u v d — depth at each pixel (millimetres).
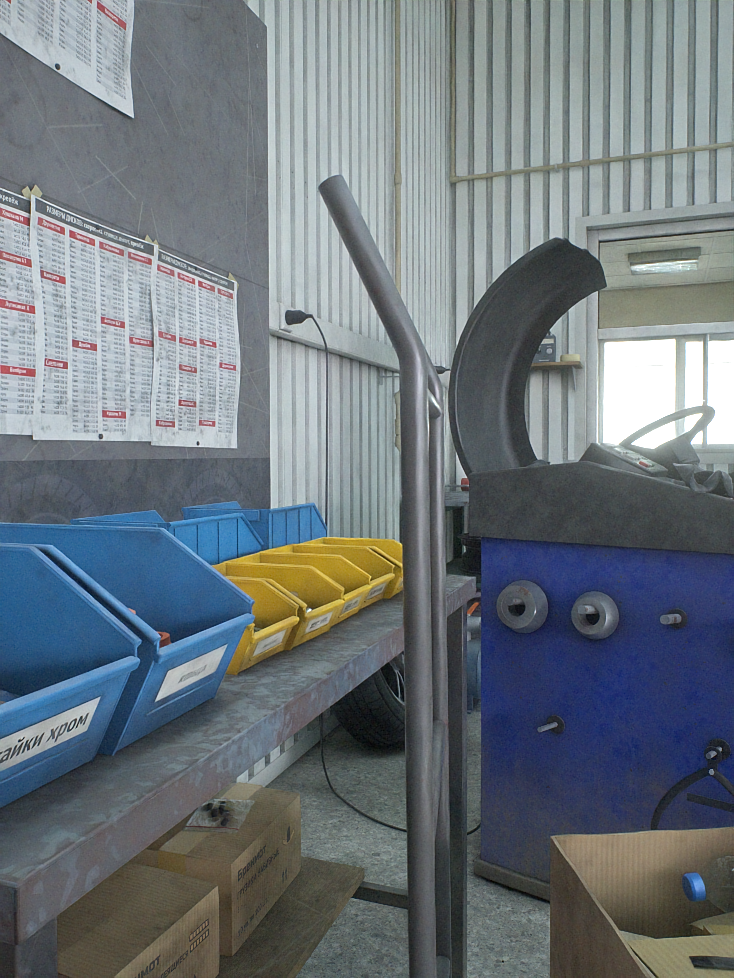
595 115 4066
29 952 414
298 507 1314
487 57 4259
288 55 2468
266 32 2166
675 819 1569
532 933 1631
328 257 2807
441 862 1063
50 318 1397
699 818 1542
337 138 2846
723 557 1502
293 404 2544
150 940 1007
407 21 3612
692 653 1541
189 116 1818
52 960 429
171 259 1749
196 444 1850
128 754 555
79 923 1047
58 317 1418
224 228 1967
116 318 1577
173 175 1760
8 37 1309
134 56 1628
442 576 1054
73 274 1460
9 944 408
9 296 1308
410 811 706
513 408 2673
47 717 464
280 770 2452
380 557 1136
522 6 4176
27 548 555
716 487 1654
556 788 1719
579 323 4122
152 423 1687
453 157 4248
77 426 1474
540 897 1739
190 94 1821
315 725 2704
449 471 4384
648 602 1589
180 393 1782
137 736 574
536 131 4171
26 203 1347
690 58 3917
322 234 2727
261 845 1270
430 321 4026
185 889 1126
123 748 566
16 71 1332
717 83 3867
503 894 1776
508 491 1749
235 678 742
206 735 592
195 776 539
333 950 1578
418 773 700
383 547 1248
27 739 455
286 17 2453
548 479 1692
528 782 1758
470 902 1745
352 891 1374
